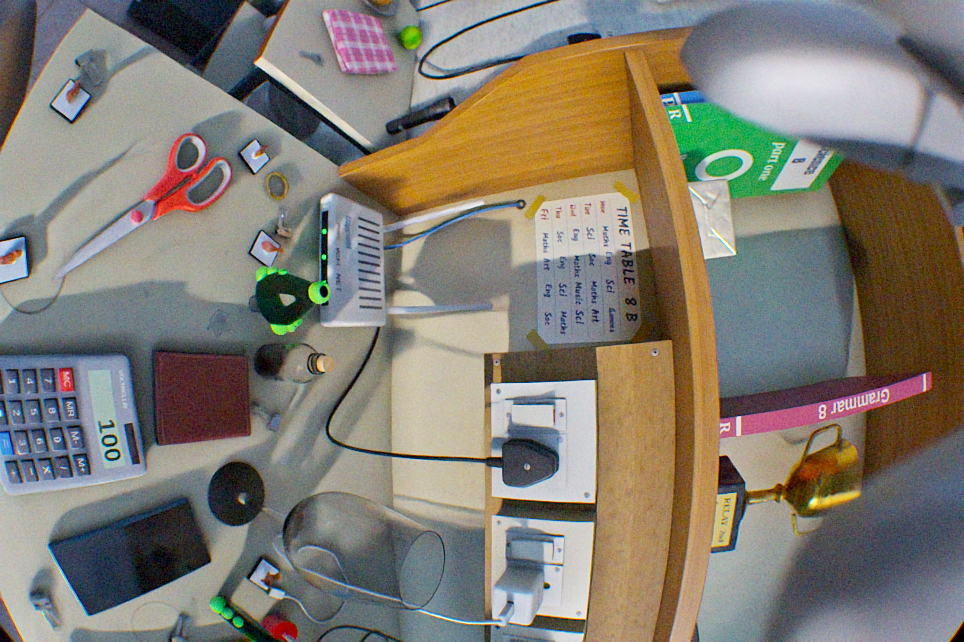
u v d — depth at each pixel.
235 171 0.328
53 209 0.148
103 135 0.185
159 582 0.167
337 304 0.424
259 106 0.533
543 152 0.435
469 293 0.527
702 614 0.282
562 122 0.376
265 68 0.369
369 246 0.491
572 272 0.467
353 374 0.476
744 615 0.253
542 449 0.283
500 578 0.251
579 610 0.240
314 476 0.382
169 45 0.732
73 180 0.164
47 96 0.121
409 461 0.511
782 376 0.323
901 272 0.188
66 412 0.140
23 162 0.113
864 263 0.263
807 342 0.314
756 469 0.312
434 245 0.572
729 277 0.377
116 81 0.185
